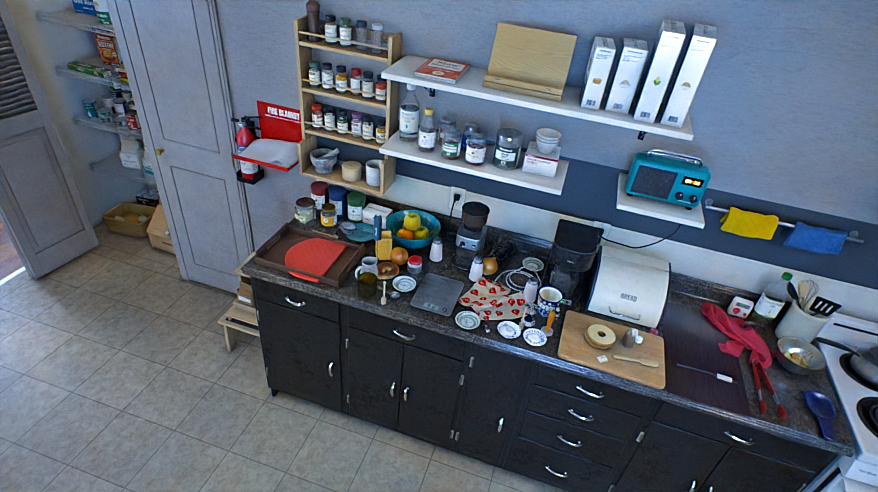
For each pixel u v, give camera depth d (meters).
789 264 2.049
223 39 2.277
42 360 2.744
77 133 3.402
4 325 2.910
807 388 1.868
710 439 1.872
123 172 3.834
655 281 2.032
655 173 1.806
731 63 1.730
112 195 3.793
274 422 2.573
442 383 2.164
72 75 3.269
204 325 3.047
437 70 1.876
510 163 1.961
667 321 2.084
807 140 1.787
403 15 1.976
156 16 2.321
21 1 2.883
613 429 1.997
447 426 2.320
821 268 2.018
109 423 2.488
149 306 3.129
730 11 1.652
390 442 2.543
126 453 2.375
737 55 1.712
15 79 2.759
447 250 2.339
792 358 1.946
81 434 2.430
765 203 1.947
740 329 2.062
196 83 2.457
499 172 1.956
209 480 2.310
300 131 2.415
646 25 1.745
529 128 2.069
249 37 2.232
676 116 1.665
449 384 2.153
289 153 2.337
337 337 2.211
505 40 1.809
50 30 3.071
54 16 2.979
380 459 2.466
